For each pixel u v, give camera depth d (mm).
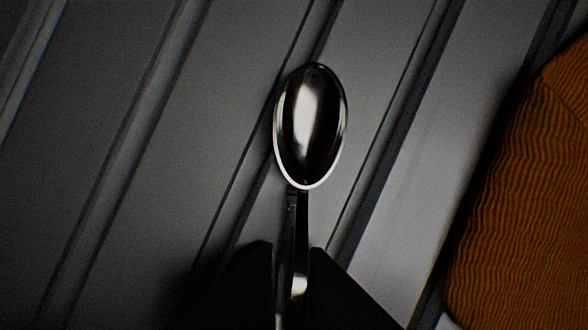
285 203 172
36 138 159
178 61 176
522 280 174
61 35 159
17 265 160
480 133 182
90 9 160
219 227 181
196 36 165
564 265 178
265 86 170
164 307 168
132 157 176
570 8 187
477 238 171
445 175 181
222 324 122
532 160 166
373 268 178
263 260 155
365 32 174
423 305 195
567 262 178
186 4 176
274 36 169
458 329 185
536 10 183
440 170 181
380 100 176
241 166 182
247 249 171
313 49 183
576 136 164
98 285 164
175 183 167
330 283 147
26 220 160
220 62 167
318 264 157
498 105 183
